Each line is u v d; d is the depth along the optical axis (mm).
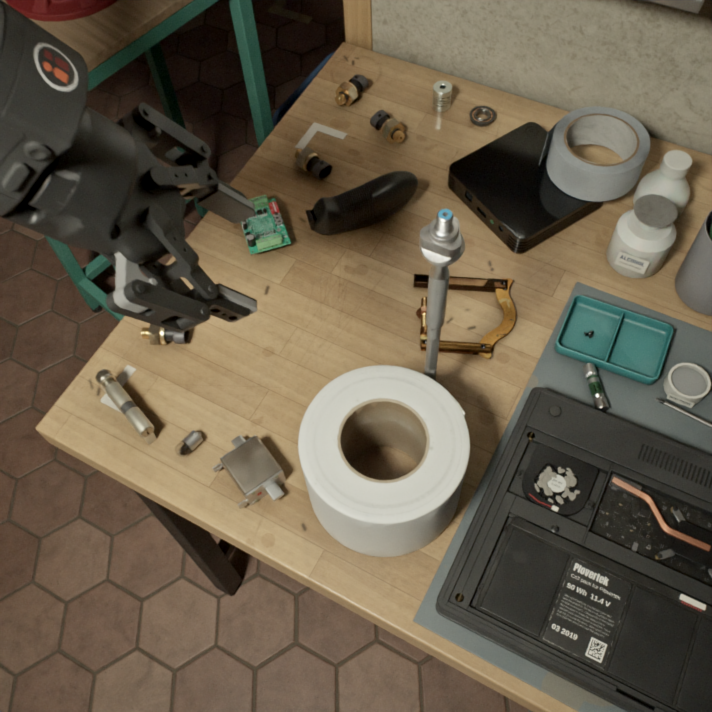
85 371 844
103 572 1545
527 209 881
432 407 676
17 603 1525
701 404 774
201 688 1423
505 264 879
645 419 770
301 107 1032
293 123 1018
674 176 846
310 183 962
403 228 916
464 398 797
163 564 1545
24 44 334
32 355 1820
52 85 343
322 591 725
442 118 1004
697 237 784
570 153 859
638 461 719
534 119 993
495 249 891
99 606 1511
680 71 882
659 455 722
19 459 1685
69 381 1778
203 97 2236
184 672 1439
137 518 1598
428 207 930
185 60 2324
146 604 1507
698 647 637
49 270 1948
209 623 1481
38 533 1596
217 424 800
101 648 1471
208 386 824
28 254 1979
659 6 834
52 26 1092
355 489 642
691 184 921
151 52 1531
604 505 711
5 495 1644
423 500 634
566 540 689
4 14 331
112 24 1085
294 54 2306
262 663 1441
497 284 854
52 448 1693
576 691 649
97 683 1439
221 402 813
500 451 762
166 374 835
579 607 659
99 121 401
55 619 1504
